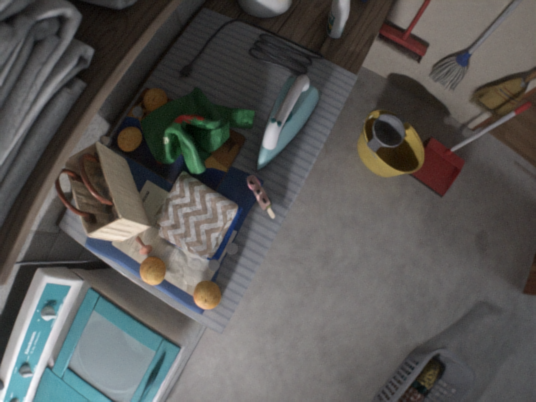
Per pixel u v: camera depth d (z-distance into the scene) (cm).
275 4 93.4
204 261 81.8
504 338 158.2
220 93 91.8
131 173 86.2
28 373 69.7
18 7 23.3
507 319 160.8
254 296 162.9
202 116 85.6
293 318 160.9
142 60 88.7
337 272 166.4
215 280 80.9
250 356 156.0
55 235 86.9
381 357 156.7
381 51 171.5
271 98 91.8
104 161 68.6
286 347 157.5
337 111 91.5
